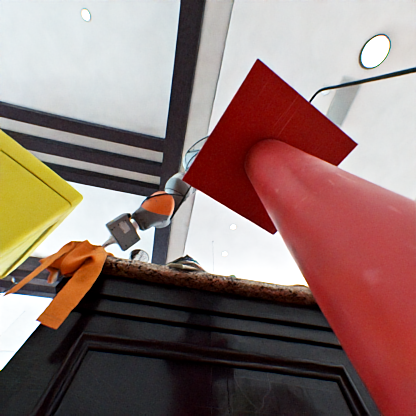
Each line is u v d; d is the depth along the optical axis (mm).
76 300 516
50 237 4426
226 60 2648
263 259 4087
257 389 489
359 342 118
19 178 775
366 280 123
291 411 467
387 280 114
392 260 118
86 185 3892
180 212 4136
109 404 414
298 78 2731
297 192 235
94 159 3434
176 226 4281
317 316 694
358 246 139
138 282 665
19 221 677
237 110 471
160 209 887
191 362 509
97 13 2806
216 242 3907
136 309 593
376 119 2951
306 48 2592
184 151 3606
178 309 623
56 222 938
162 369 483
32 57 3028
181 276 680
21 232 661
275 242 3904
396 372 97
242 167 529
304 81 2746
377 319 110
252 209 582
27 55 3020
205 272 716
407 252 117
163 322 585
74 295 522
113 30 2878
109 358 481
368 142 3090
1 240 606
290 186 254
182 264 689
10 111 3125
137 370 472
